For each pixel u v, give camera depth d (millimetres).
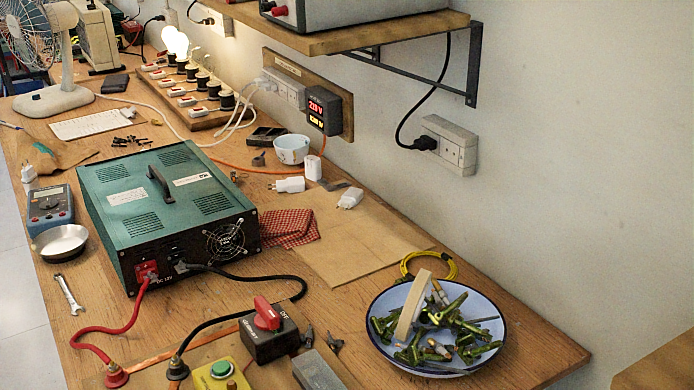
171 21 2338
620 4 736
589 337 932
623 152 790
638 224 800
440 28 898
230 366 846
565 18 810
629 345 869
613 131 794
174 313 1031
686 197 731
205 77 1889
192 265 1047
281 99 1700
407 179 1253
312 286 1087
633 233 811
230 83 2031
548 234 947
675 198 744
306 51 804
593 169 839
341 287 1083
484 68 969
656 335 824
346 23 851
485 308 1000
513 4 881
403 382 887
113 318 1024
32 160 1490
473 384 880
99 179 1244
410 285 1043
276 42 1625
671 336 804
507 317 1004
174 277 1089
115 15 2895
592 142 828
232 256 1138
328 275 1107
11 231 2727
